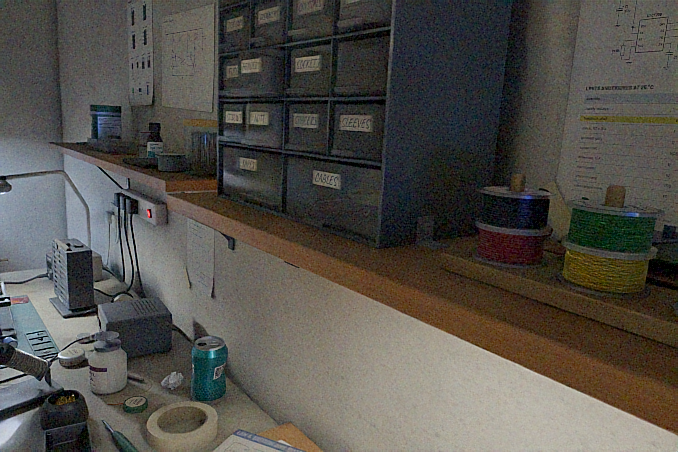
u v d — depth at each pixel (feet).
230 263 3.422
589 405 1.552
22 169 7.261
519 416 1.749
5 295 3.873
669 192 1.337
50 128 7.383
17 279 5.120
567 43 1.518
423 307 1.031
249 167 1.901
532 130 1.628
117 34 4.997
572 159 1.530
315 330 2.686
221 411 3.008
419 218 1.432
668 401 0.689
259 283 3.127
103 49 5.426
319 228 1.571
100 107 4.446
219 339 3.149
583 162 1.506
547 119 1.586
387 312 2.234
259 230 1.538
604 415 1.518
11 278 5.140
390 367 2.247
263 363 3.166
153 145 3.515
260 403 3.239
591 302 0.915
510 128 1.690
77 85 6.490
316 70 1.529
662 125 1.337
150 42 4.280
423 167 1.413
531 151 1.637
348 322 2.458
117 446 2.617
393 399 2.248
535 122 1.618
